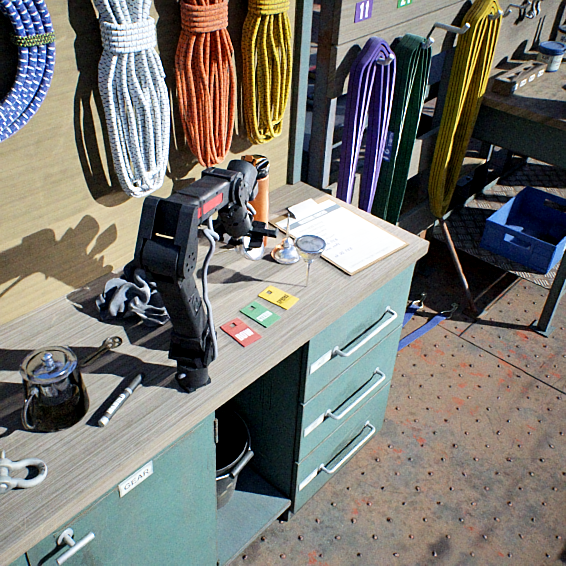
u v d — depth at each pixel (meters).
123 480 1.235
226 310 1.517
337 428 1.944
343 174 1.982
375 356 1.917
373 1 1.825
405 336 2.706
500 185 3.334
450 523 2.039
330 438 1.932
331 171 3.812
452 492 2.126
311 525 2.009
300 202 1.917
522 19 2.711
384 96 1.945
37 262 1.440
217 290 1.574
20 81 1.193
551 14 2.904
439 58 2.910
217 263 1.661
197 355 1.283
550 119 2.349
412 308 2.831
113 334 1.437
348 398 1.902
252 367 1.375
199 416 1.293
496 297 2.939
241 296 1.560
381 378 1.937
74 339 1.420
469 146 4.140
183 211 1.029
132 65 1.313
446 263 3.130
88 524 1.214
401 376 2.523
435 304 2.881
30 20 1.158
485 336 2.729
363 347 1.820
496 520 2.057
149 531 1.386
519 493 2.138
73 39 1.280
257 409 1.853
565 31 2.715
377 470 2.177
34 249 1.420
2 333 1.426
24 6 1.142
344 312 1.578
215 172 1.240
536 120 2.383
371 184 2.106
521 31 2.755
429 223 2.787
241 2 1.554
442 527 2.027
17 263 1.404
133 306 1.461
